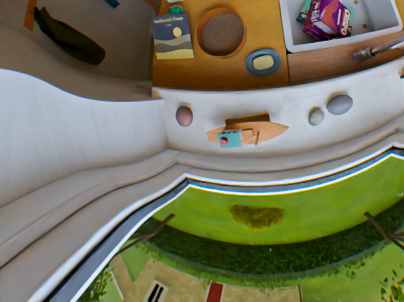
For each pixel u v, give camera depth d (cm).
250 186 18.6
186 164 23.6
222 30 61.7
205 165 24.1
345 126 32.3
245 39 59.1
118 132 15.5
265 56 54.5
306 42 81.1
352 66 52.4
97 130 9.5
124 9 109.2
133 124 21.5
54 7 32.3
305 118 34.6
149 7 147.5
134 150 16.5
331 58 54.4
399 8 62.8
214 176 20.6
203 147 30.8
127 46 106.5
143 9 136.9
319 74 52.1
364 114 33.1
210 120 34.8
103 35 80.8
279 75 53.7
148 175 11.2
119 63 92.1
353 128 31.6
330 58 54.5
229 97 37.9
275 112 35.8
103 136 10.1
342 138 30.6
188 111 33.8
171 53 56.5
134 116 23.1
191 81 52.9
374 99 34.7
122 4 107.1
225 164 25.5
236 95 38.1
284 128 29.4
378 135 25.6
